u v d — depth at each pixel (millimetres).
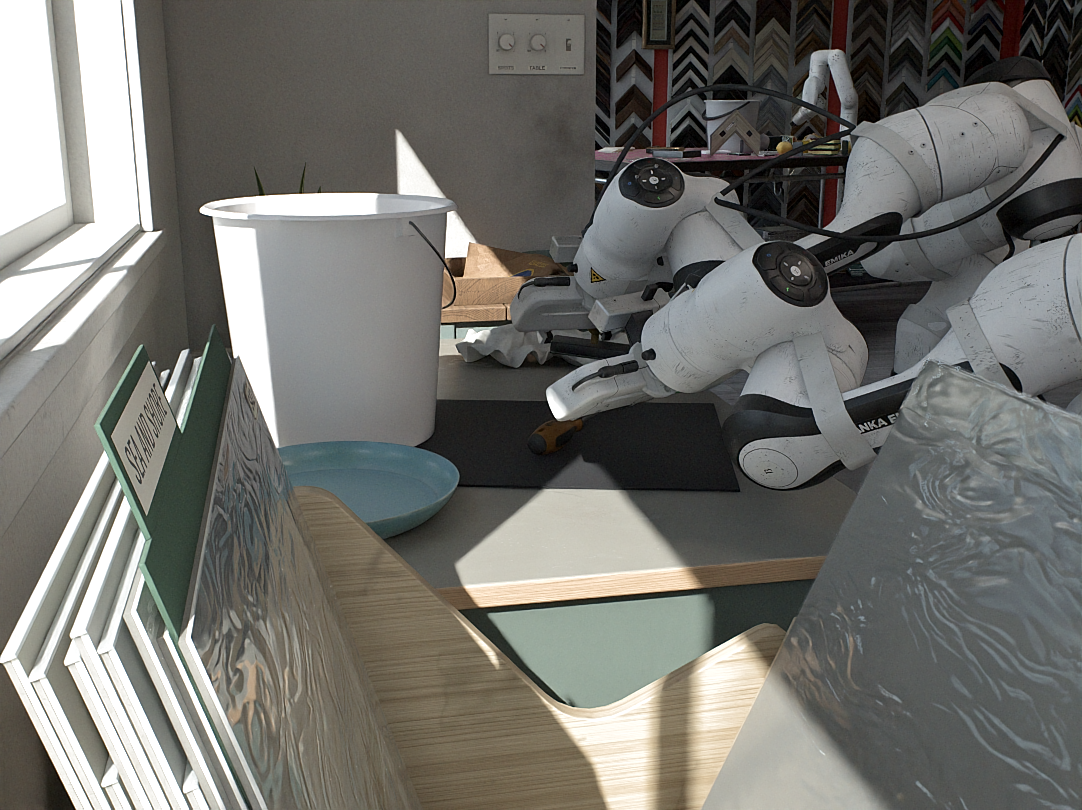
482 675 849
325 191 2428
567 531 1087
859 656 786
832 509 1145
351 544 806
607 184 1433
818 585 860
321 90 2380
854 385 1078
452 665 843
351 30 2365
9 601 881
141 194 1747
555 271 2078
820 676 817
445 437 1372
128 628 376
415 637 832
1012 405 739
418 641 833
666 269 1443
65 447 1117
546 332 1544
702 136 7310
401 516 1044
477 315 1989
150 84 2001
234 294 1270
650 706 884
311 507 794
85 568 428
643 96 7164
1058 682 625
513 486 1206
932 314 1724
